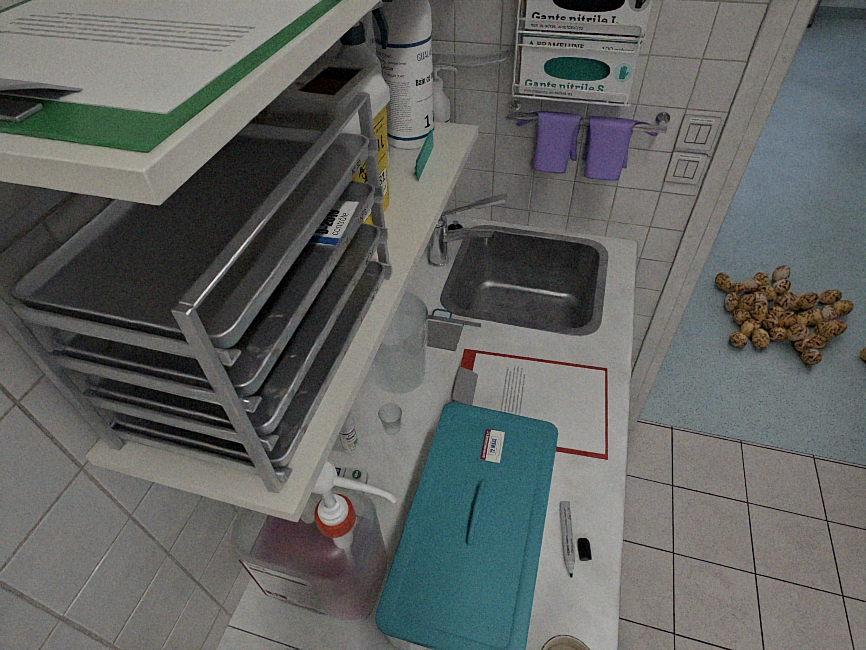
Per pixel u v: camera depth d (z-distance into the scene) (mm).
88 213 486
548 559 928
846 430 2062
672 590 1697
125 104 267
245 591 909
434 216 780
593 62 1177
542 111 1270
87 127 253
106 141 244
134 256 450
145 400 466
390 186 838
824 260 2726
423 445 1088
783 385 2214
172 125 252
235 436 451
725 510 1866
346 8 381
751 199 3103
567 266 1569
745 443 2041
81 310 386
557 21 1103
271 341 454
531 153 1414
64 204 463
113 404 474
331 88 717
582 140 1352
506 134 1397
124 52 315
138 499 618
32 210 416
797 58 4414
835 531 1805
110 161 237
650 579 1721
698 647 1588
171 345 373
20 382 452
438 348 1263
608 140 1254
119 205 485
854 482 1919
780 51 1096
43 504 496
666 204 1410
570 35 1115
